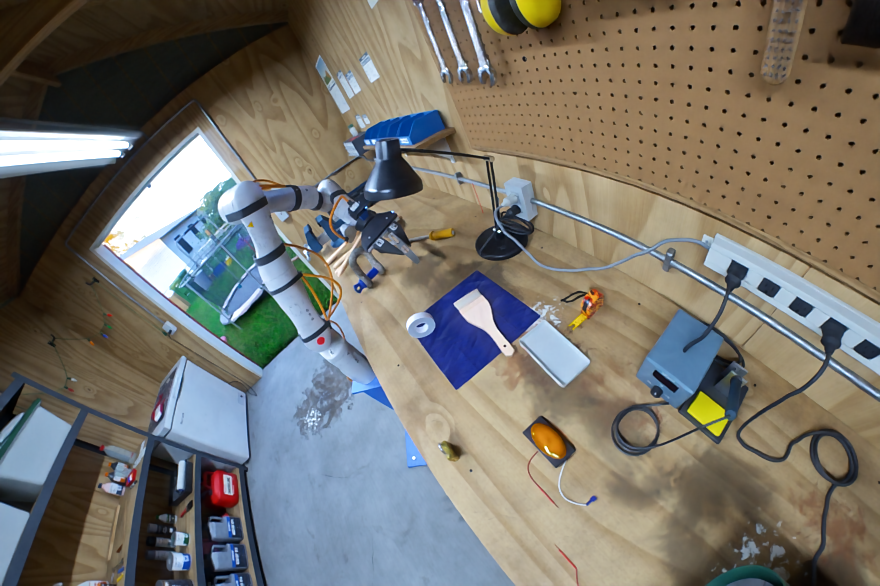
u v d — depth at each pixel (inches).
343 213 28.04
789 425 9.44
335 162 70.67
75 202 28.11
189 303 237.38
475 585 32.64
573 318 23.00
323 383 77.37
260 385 88.92
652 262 19.61
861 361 5.13
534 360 21.99
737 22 4.03
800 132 4.68
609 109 12.79
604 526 12.18
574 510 13.66
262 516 52.48
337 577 38.34
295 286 23.53
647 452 14.00
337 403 70.60
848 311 5.64
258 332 108.34
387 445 57.87
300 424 70.16
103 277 38.78
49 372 24.89
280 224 70.73
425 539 41.21
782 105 4.73
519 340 23.12
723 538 8.10
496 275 29.61
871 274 4.08
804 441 8.25
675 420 14.33
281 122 54.65
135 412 46.87
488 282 29.34
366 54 29.55
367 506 48.98
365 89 39.57
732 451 10.95
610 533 11.71
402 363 26.75
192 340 67.01
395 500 48.49
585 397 18.41
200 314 187.62
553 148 19.63
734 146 7.81
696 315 17.89
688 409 13.62
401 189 19.90
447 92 23.96
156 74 28.68
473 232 36.15
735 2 3.54
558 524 13.43
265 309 119.55
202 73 35.94
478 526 15.08
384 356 28.16
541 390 20.16
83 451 25.71
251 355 103.24
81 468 23.24
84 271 34.40
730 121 7.21
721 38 4.97
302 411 73.10
